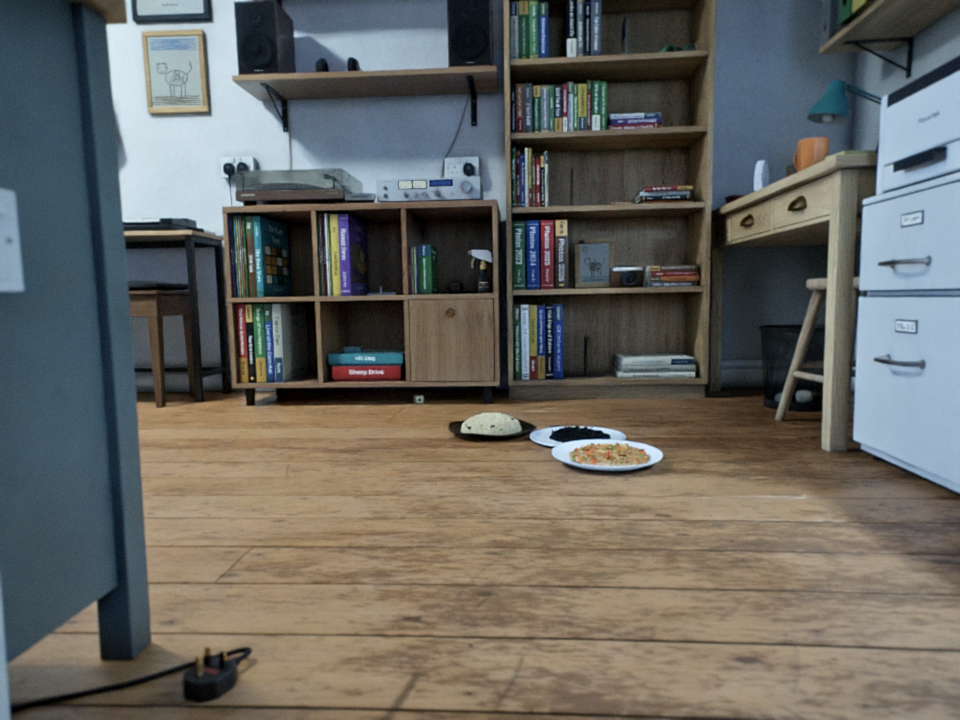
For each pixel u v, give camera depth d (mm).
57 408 682
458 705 687
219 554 1106
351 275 2585
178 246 2968
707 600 910
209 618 886
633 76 2713
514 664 760
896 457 1485
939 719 660
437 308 2531
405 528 1211
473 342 2535
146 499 1424
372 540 1154
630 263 2858
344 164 2938
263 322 2606
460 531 1190
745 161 2822
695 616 866
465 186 2516
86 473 725
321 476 1576
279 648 805
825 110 2253
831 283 1704
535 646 797
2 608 612
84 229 727
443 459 1719
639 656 773
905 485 1432
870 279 1585
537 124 2601
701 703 685
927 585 952
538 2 2640
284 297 2568
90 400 733
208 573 1031
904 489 1404
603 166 2825
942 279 1319
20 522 633
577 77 2709
